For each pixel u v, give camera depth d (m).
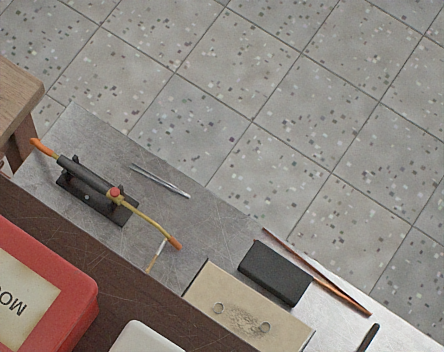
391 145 2.484
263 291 1.483
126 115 2.508
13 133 1.677
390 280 2.382
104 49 2.562
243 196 2.444
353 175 2.460
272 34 2.576
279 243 1.505
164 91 2.527
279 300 1.479
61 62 2.551
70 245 0.643
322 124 2.501
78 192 1.520
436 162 2.471
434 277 2.384
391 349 1.457
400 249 2.404
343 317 1.471
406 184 2.454
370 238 2.412
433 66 2.550
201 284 1.455
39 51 2.561
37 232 0.645
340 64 2.550
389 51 2.562
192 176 2.459
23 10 2.597
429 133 2.496
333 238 2.412
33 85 1.582
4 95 1.577
